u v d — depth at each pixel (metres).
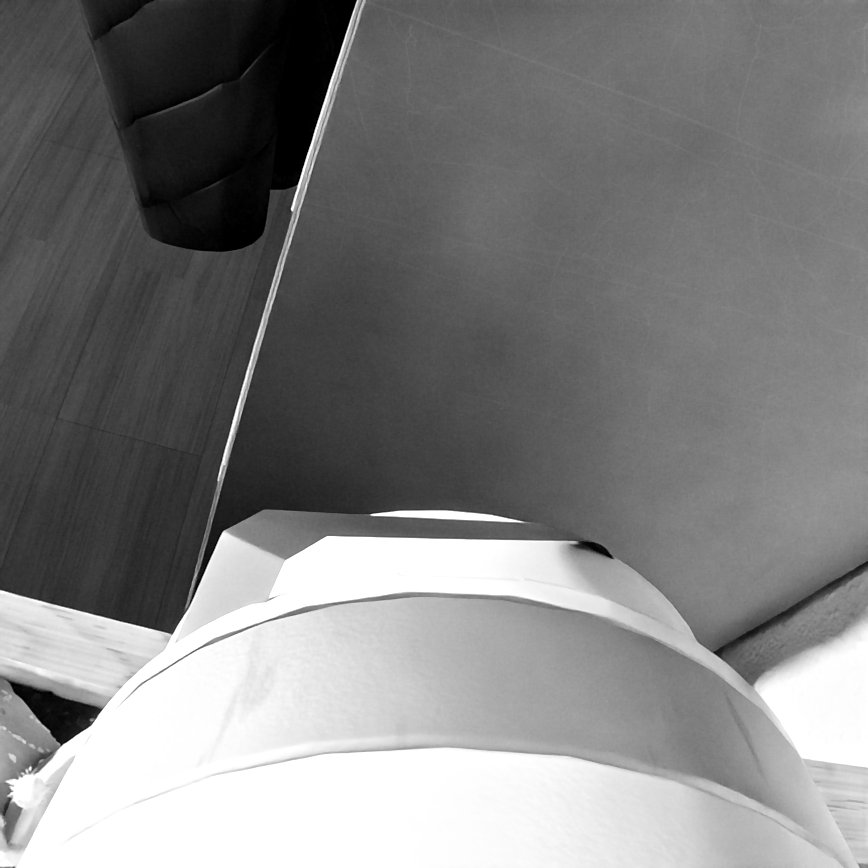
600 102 0.243
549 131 0.253
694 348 0.322
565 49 0.231
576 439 0.377
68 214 1.342
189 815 0.053
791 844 0.056
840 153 0.246
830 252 0.277
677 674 0.072
